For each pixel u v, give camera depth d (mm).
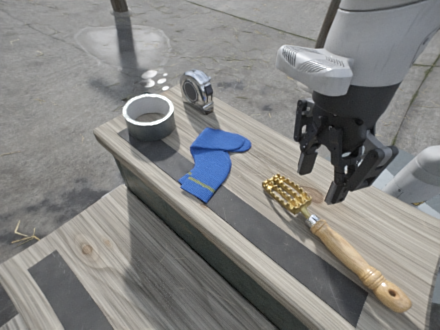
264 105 1585
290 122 1488
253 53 2024
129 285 509
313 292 327
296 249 363
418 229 395
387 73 215
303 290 329
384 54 206
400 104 1644
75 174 1178
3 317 833
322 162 477
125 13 2391
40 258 538
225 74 1803
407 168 681
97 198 1100
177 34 2194
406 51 207
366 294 329
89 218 601
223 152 474
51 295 494
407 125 1509
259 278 346
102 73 1745
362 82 221
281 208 408
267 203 413
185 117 546
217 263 498
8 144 1280
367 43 205
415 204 710
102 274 520
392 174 863
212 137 490
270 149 494
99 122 1418
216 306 491
